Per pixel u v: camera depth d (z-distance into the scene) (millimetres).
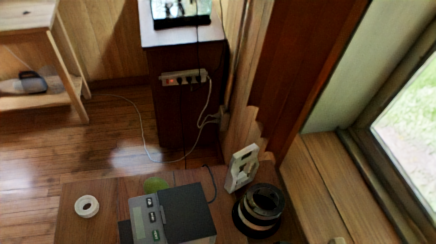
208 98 1240
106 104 1951
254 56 892
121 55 1846
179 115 1425
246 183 670
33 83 1653
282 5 495
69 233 616
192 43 1076
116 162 1657
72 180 1592
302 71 443
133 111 1902
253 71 918
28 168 1652
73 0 1525
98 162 1661
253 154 590
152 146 1718
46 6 1364
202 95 1326
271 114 587
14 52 1740
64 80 1534
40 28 1260
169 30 1124
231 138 1325
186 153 1679
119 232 590
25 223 1448
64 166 1652
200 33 1104
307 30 425
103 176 1601
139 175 698
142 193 668
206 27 1128
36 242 1387
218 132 1622
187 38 1086
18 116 1911
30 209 1494
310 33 426
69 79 1550
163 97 1308
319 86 410
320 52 406
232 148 1328
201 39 1079
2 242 1392
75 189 681
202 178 687
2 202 1524
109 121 1854
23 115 1915
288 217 620
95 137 1777
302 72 444
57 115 1904
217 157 1652
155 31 1123
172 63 1153
